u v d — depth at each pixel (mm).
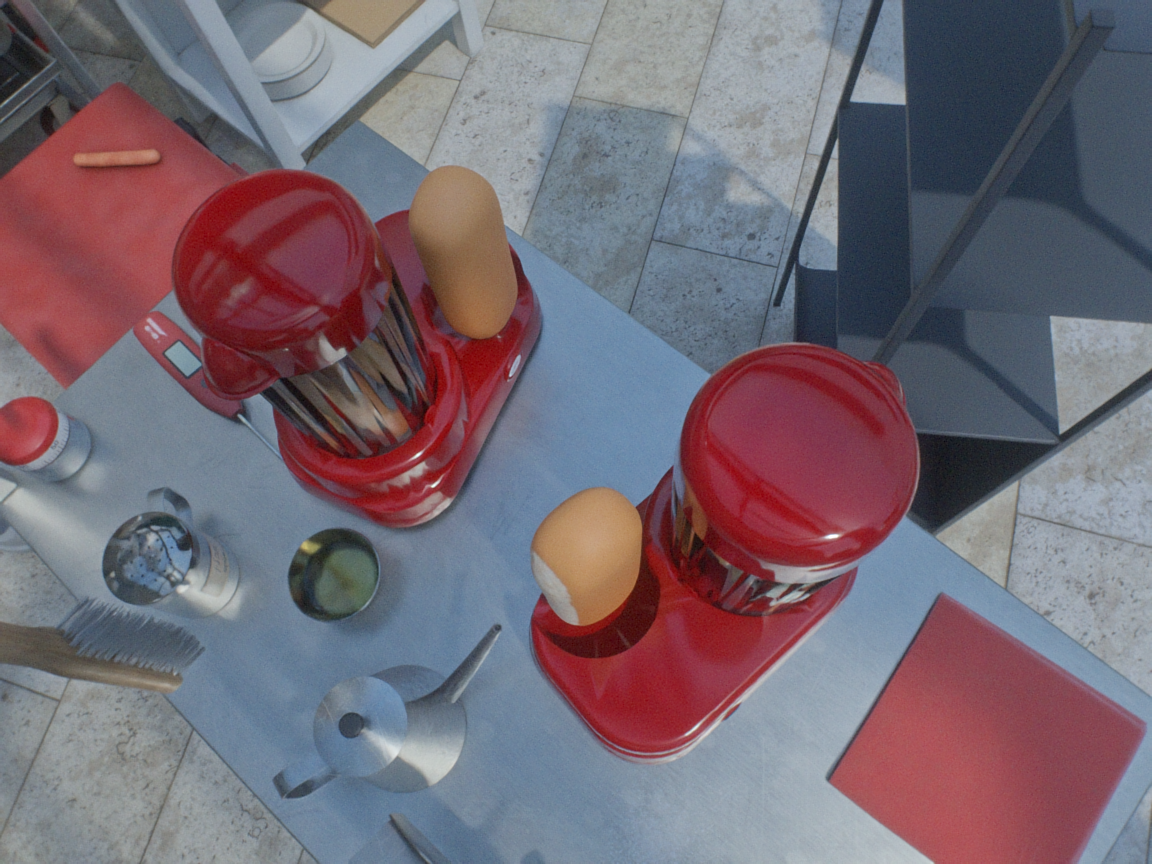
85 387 783
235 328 461
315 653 686
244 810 1456
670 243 1780
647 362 753
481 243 574
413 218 552
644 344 759
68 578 721
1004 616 660
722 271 1748
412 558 708
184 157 1391
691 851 619
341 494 678
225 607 704
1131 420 1584
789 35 1944
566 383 752
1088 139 782
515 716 660
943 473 1387
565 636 639
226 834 1444
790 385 427
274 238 473
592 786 639
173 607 650
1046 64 814
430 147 1903
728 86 1906
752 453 416
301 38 1762
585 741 650
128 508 739
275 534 722
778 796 628
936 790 616
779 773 633
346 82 1779
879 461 411
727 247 1766
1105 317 720
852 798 618
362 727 530
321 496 705
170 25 1782
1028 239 750
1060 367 1629
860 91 1878
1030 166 776
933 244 755
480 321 650
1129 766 617
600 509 470
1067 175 770
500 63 1971
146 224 1351
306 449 650
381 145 853
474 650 585
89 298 1311
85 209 1370
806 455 412
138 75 2038
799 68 1910
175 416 766
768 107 1879
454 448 679
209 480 743
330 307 466
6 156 1982
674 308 1726
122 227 1352
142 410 771
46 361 1280
